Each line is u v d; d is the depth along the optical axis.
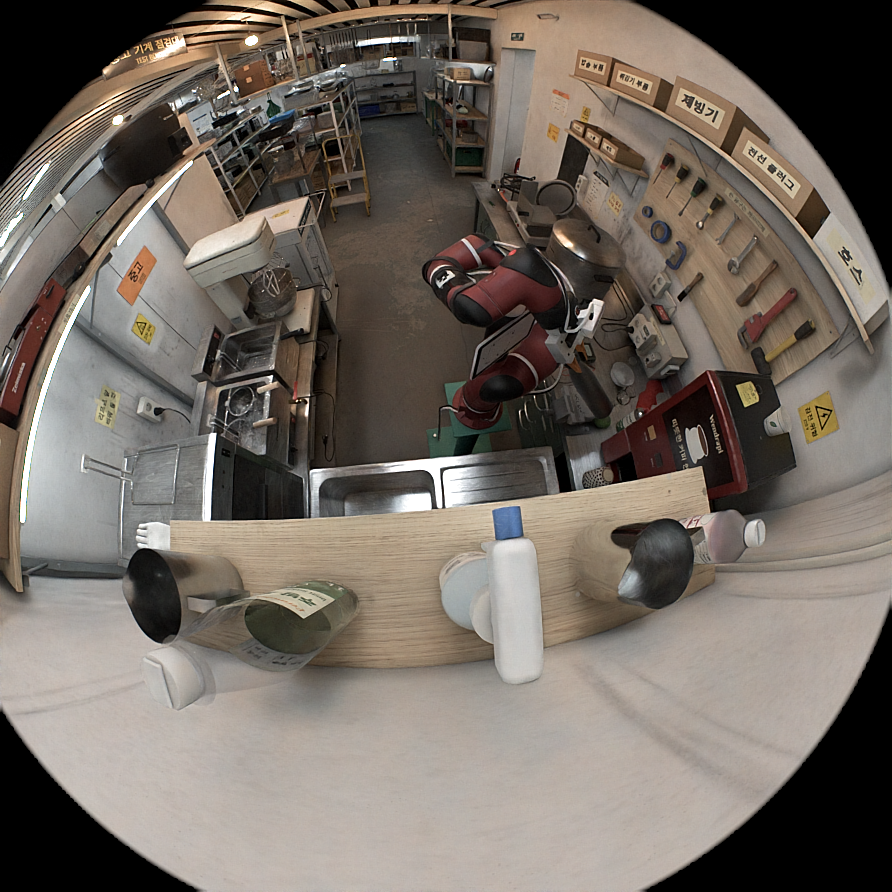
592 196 1.281
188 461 0.687
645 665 0.190
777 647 0.084
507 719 0.176
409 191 2.961
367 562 0.353
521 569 0.133
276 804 0.073
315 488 1.083
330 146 2.346
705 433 0.526
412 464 1.095
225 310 1.320
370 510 1.333
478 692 0.233
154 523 0.621
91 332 0.579
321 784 0.102
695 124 0.240
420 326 2.285
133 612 0.210
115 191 0.450
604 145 0.766
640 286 1.189
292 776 0.105
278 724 0.169
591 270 1.037
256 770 0.101
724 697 0.084
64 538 0.459
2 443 0.160
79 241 0.283
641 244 1.061
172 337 1.095
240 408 1.344
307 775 0.109
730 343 0.703
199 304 1.282
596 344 1.218
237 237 0.949
